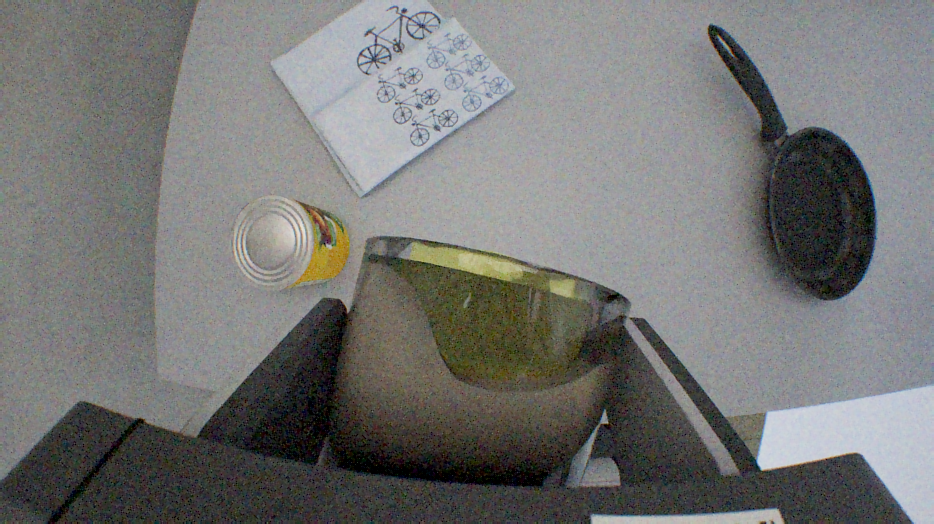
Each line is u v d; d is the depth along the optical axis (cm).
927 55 36.5
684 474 5.2
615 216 39.2
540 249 39.5
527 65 39.0
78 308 39.3
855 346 38.6
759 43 38.0
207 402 5.2
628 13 38.5
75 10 31.2
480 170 39.4
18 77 26.0
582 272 39.4
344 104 37.9
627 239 39.2
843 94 37.7
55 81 31.4
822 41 37.5
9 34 23.2
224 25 39.7
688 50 38.4
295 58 38.4
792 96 38.0
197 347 40.7
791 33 37.7
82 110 37.0
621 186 39.1
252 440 5.0
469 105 37.6
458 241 39.7
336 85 38.7
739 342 39.1
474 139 39.4
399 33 38.5
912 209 37.6
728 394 39.3
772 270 38.8
